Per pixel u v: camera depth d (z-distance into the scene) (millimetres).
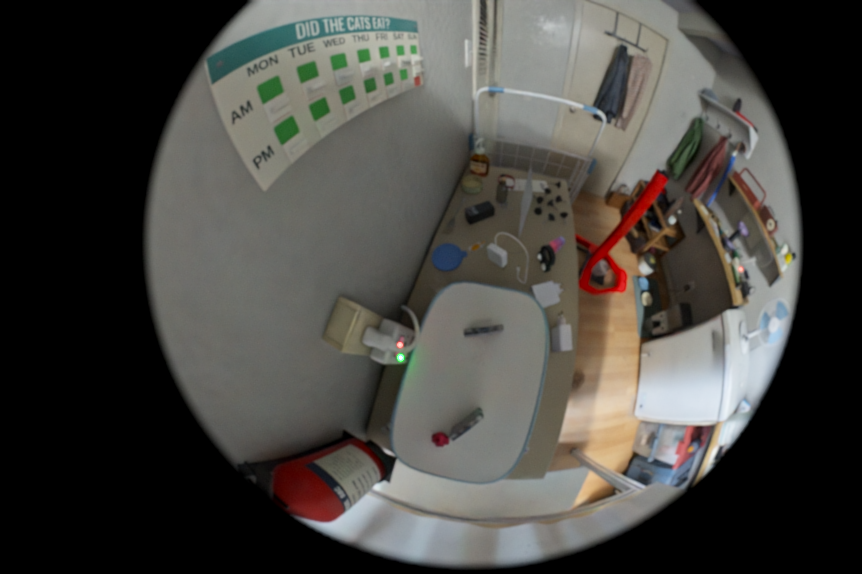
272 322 112
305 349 157
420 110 335
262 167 83
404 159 341
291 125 97
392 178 319
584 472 340
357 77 145
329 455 89
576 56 836
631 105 949
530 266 526
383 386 333
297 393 121
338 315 213
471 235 590
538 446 241
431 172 486
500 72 1136
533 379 296
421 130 369
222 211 54
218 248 53
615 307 1171
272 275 118
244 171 69
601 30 540
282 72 55
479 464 193
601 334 1065
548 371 358
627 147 1318
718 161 485
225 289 59
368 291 308
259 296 99
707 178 650
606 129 1278
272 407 70
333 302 218
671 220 1022
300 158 129
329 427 155
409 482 364
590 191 1922
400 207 374
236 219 71
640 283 1256
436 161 500
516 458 188
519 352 344
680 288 1015
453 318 390
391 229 357
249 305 85
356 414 243
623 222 880
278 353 111
